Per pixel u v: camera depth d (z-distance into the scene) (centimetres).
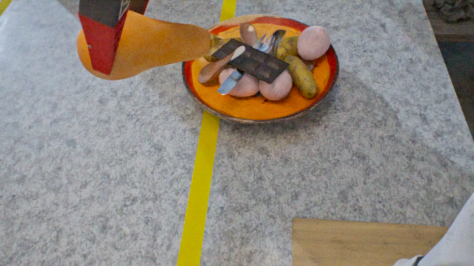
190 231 56.9
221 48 69.8
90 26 24.8
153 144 67.5
